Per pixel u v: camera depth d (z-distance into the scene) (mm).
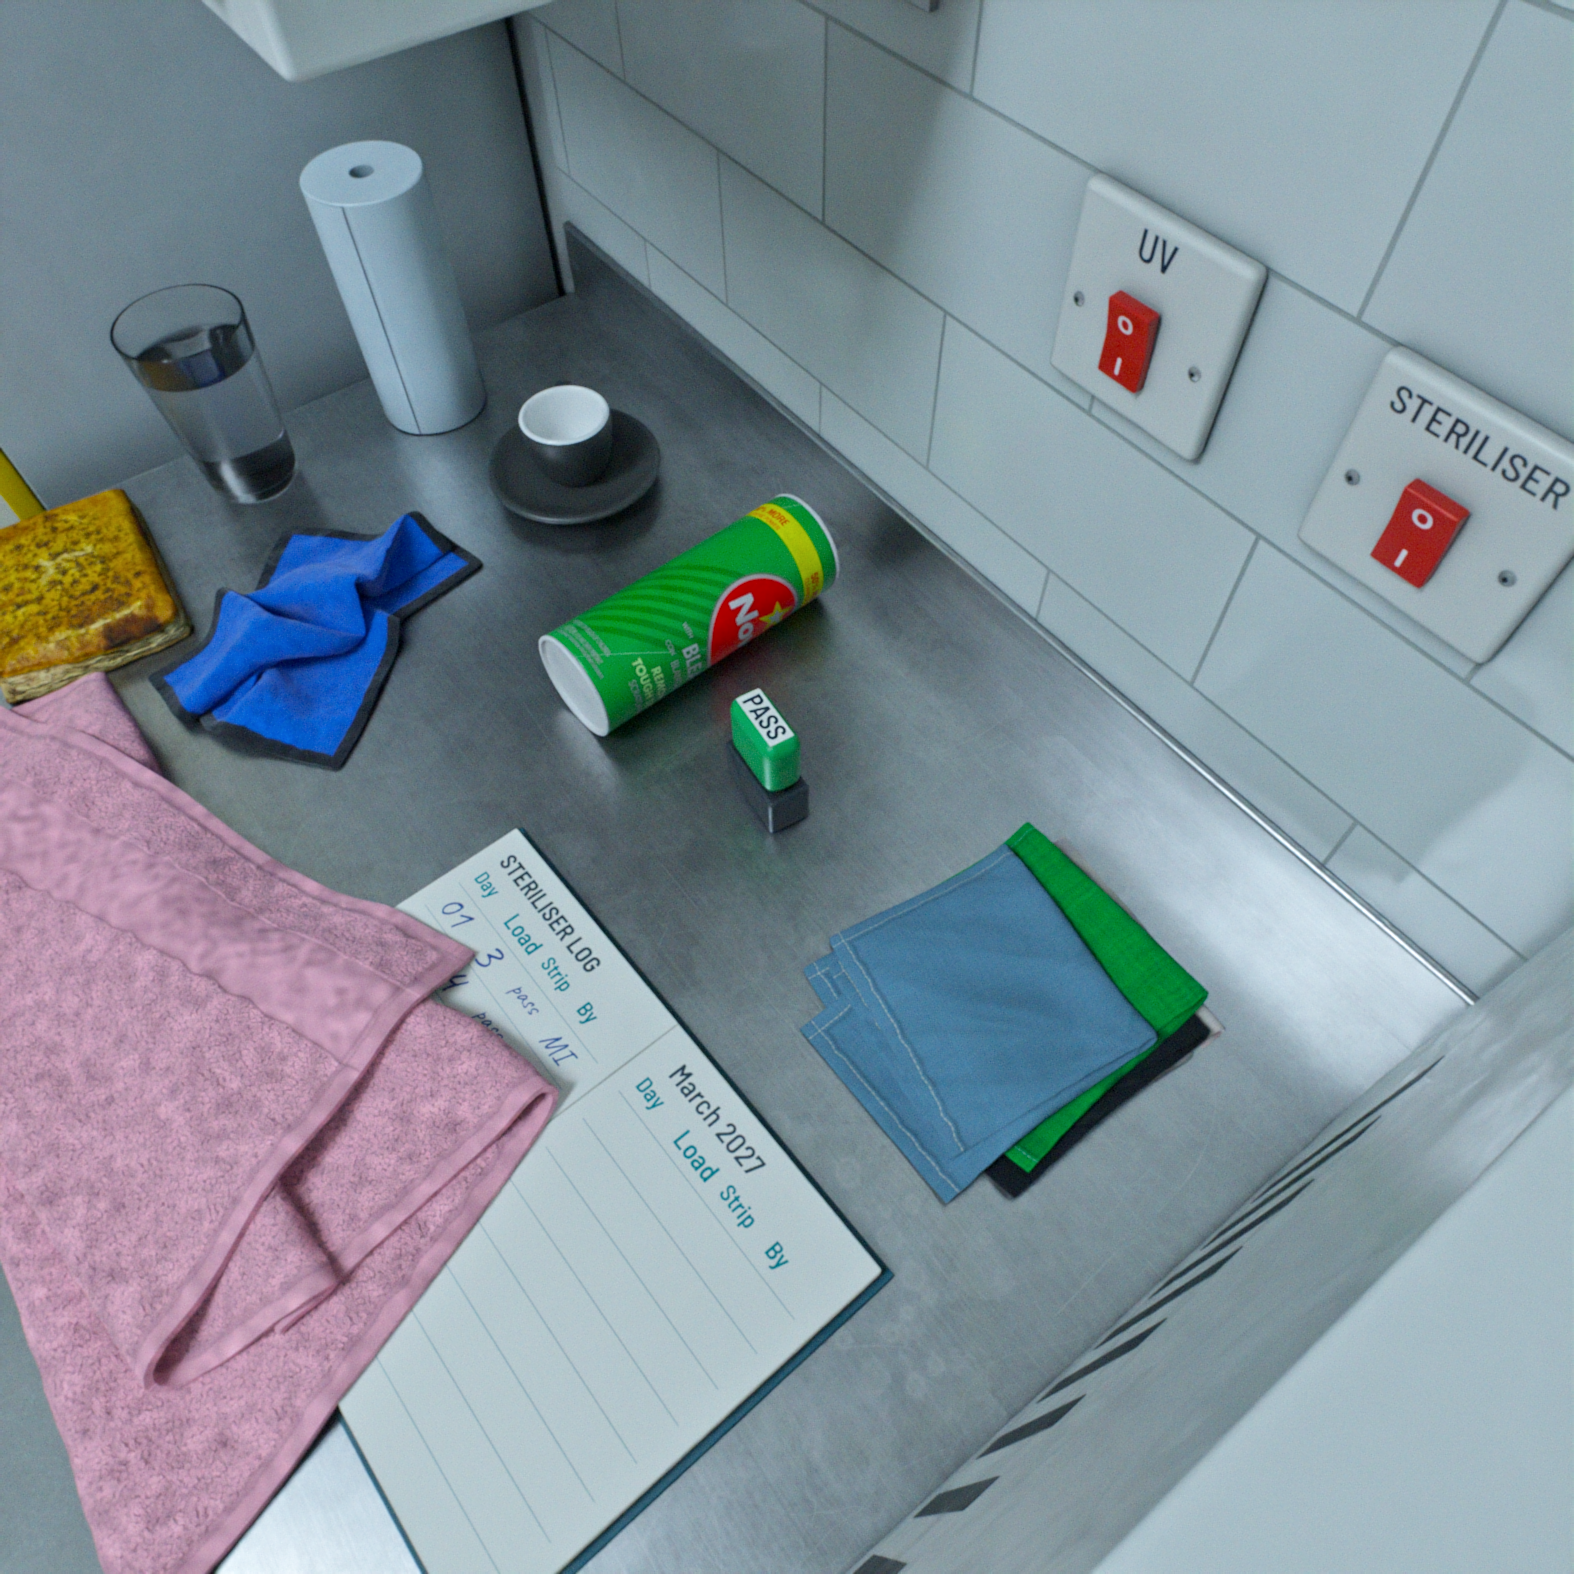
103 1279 485
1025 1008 553
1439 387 369
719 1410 464
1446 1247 128
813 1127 539
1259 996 573
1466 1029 363
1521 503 366
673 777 652
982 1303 496
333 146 769
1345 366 402
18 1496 1230
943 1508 326
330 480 796
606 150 760
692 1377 471
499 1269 495
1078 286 471
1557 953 341
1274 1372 127
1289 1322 147
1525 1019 247
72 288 732
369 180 695
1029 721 671
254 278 796
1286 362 421
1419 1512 114
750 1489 458
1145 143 422
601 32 689
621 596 645
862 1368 482
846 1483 459
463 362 796
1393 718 466
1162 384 461
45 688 688
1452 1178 146
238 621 684
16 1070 534
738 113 618
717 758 659
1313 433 427
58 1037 542
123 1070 528
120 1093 524
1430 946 516
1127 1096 533
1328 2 345
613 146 750
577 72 738
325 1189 508
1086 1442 204
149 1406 474
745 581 657
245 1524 449
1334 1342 123
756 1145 524
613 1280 492
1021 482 583
